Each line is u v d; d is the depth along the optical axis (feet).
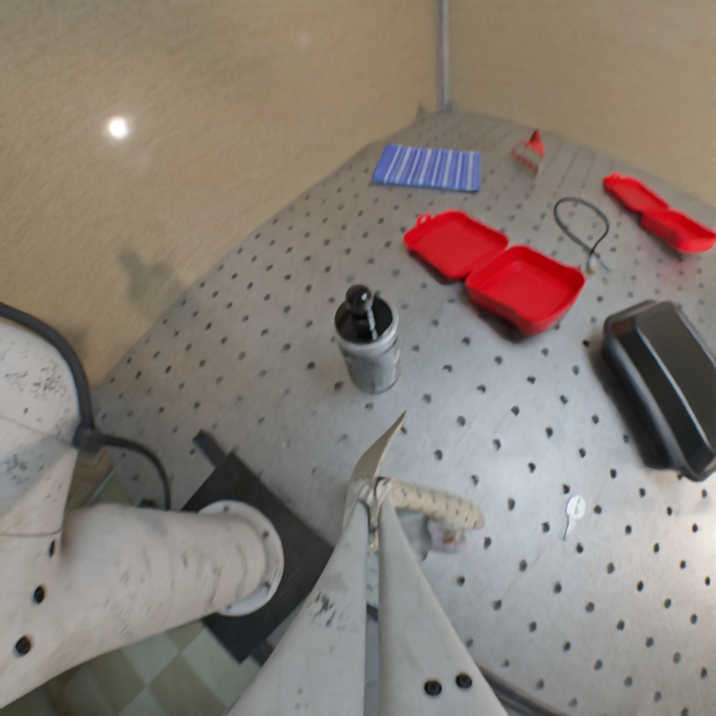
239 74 1.220
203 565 0.577
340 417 1.221
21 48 0.477
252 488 1.041
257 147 1.599
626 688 0.510
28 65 0.531
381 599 0.203
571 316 1.274
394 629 0.168
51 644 0.201
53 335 0.325
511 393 1.154
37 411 0.273
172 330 1.615
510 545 0.883
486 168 1.967
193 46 0.958
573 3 1.198
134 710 2.229
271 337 1.469
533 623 0.751
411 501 0.397
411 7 1.630
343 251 1.689
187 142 1.263
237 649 0.748
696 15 0.744
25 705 1.793
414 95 2.336
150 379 1.469
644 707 0.450
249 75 1.263
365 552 0.245
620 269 1.362
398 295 1.476
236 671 2.609
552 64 1.698
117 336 1.507
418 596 0.195
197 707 2.323
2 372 0.236
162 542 0.502
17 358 0.258
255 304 1.595
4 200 0.725
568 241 1.509
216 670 2.615
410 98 2.324
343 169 2.187
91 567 0.334
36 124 0.680
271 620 0.798
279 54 1.291
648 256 1.378
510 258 1.448
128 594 0.355
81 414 0.347
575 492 0.920
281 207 2.022
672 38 0.949
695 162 1.432
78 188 0.967
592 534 0.831
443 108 2.657
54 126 0.741
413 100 2.370
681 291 1.226
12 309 0.291
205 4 0.847
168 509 0.827
